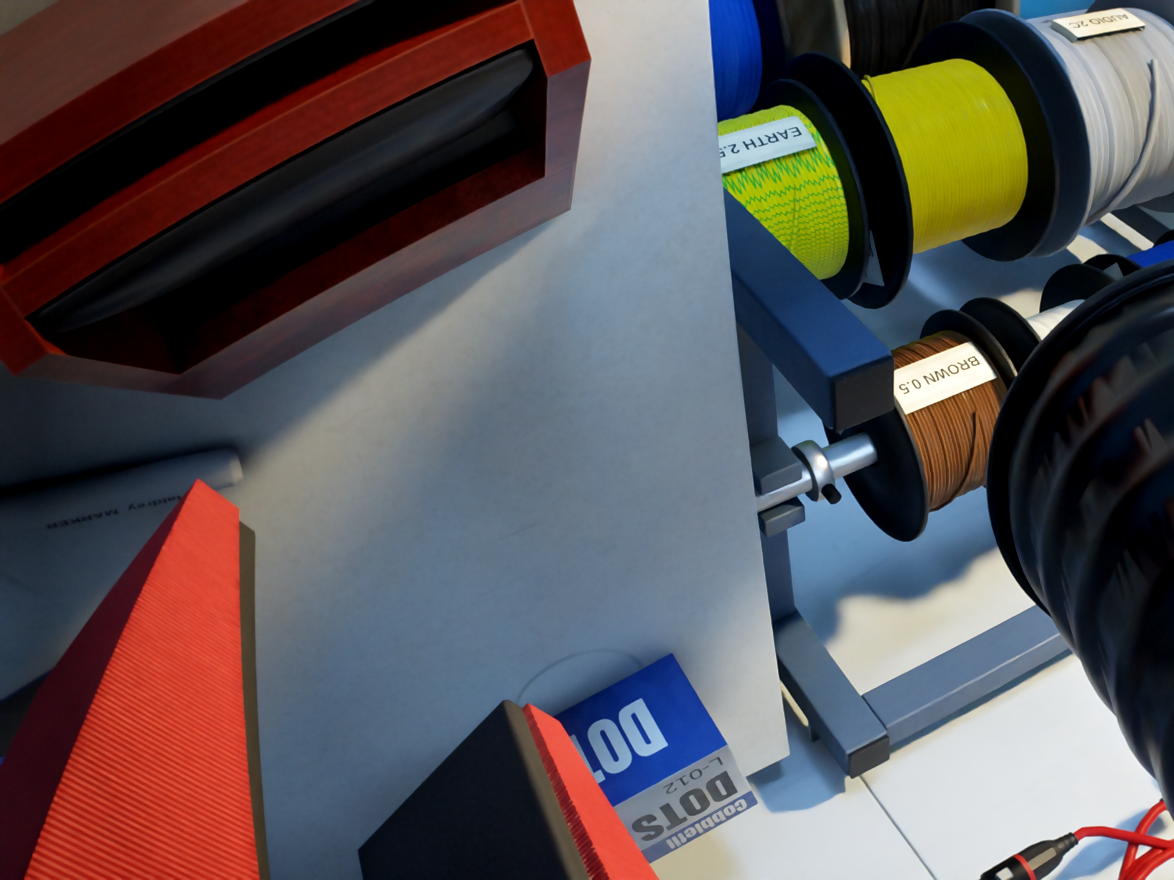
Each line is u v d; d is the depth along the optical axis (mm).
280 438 299
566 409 362
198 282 223
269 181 160
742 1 906
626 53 291
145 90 136
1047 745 644
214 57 140
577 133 229
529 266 318
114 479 260
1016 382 203
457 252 281
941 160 727
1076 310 197
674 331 368
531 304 327
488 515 370
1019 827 603
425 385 321
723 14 900
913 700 602
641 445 392
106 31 150
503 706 73
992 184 758
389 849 71
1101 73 768
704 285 363
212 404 277
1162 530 154
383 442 324
